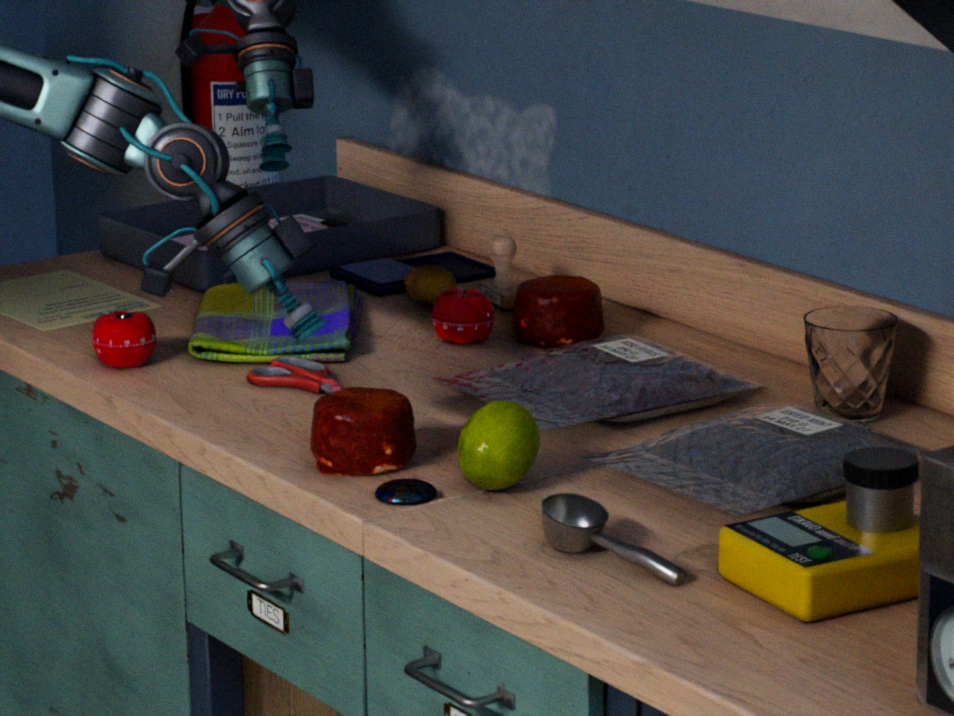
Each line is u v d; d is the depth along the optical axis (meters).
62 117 2.480
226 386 2.775
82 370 2.837
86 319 3.018
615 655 2.110
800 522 2.232
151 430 2.692
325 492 2.461
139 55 4.750
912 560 2.176
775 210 2.840
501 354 2.869
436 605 2.333
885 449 2.238
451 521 2.383
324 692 2.519
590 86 3.064
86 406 2.803
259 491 2.532
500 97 3.210
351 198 3.434
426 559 2.312
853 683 2.034
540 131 3.156
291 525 2.516
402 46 3.362
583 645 2.143
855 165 2.729
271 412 2.690
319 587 2.493
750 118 2.848
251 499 2.571
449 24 3.271
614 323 2.975
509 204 3.191
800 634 2.126
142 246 3.205
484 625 2.276
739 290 2.874
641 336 2.925
